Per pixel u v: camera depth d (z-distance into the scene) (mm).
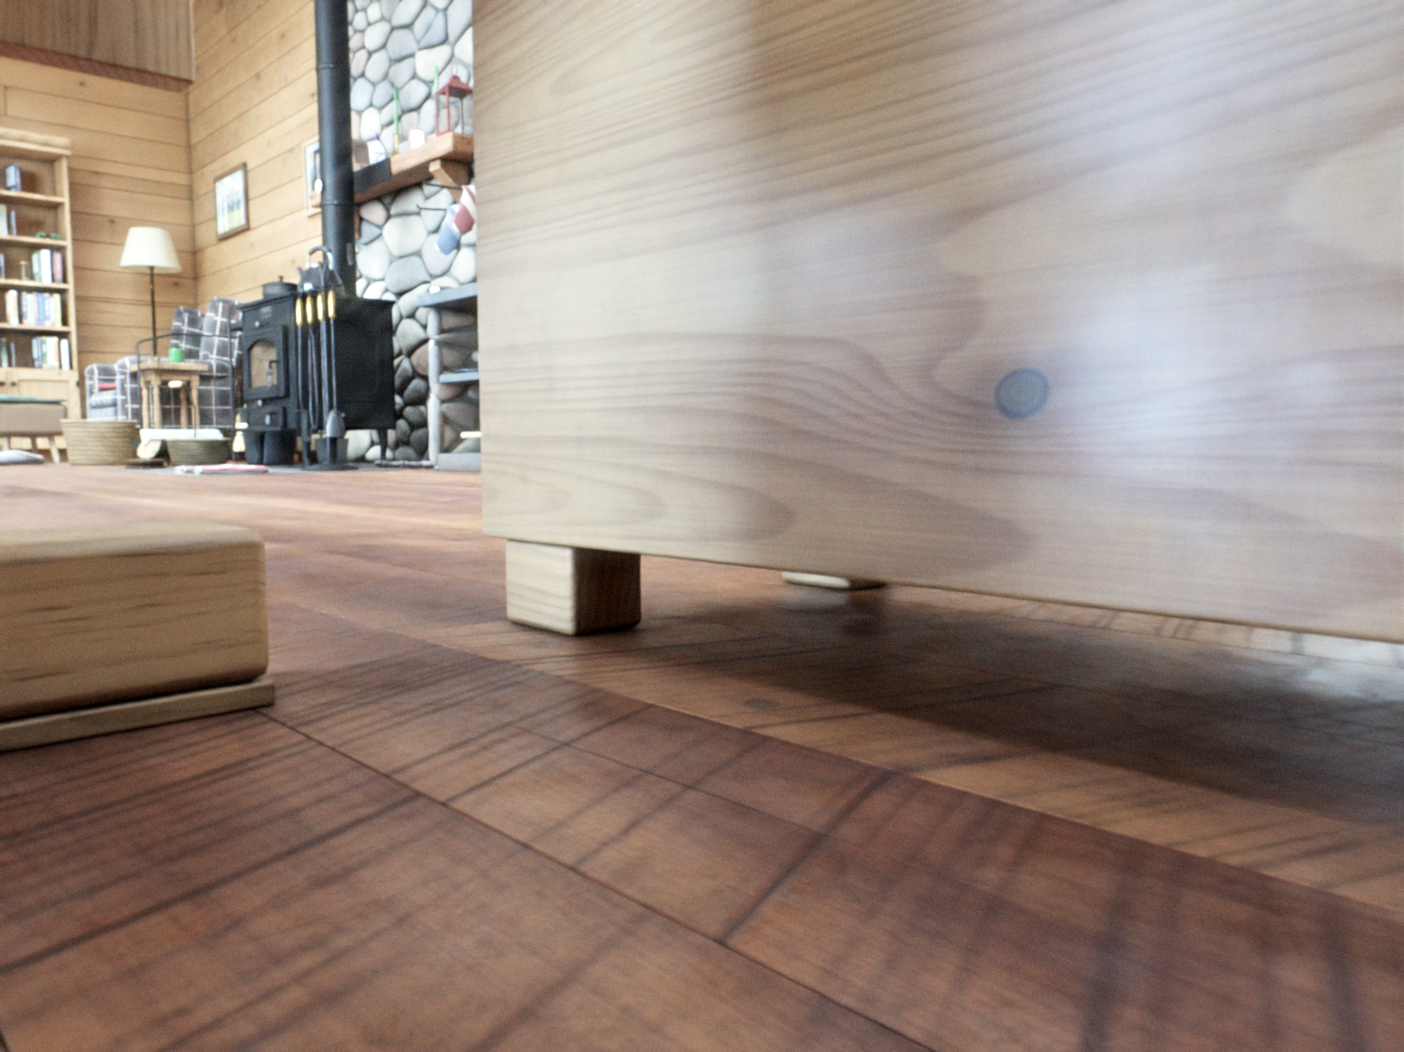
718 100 526
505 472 689
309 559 1116
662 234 563
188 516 1773
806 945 260
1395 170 317
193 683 475
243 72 6703
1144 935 264
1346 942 260
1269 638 645
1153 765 399
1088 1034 221
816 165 482
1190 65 359
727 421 534
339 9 4769
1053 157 397
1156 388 374
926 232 441
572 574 661
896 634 667
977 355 426
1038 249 404
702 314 543
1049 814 349
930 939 263
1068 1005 232
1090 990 238
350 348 4644
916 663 581
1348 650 608
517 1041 220
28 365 6893
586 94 604
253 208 6708
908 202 446
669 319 562
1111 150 381
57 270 6759
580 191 613
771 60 499
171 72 847
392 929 271
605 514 613
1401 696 501
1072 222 393
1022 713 475
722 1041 219
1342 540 333
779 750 422
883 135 454
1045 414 405
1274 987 239
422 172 4813
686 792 373
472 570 1011
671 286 560
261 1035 223
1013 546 419
